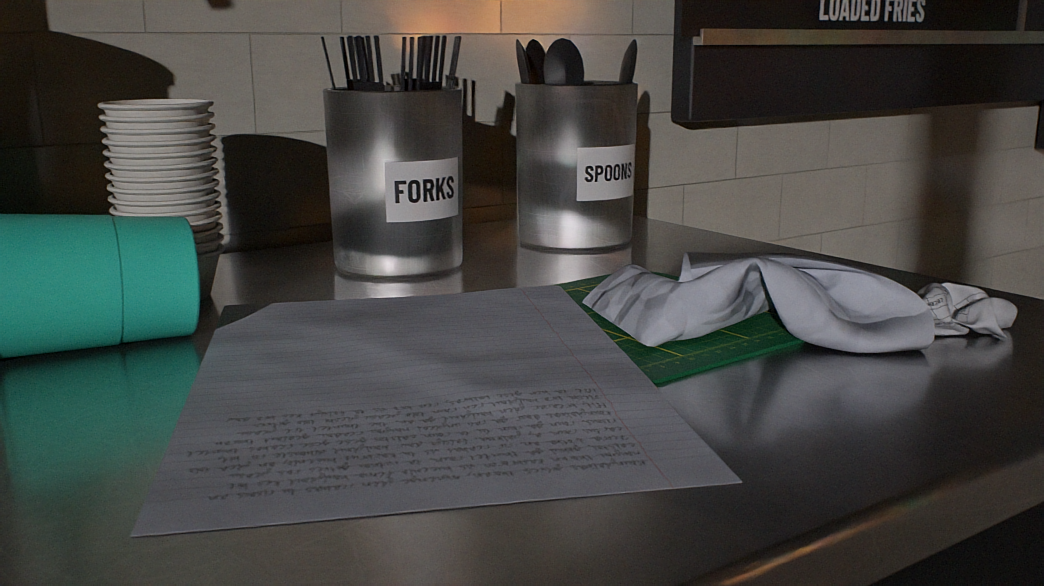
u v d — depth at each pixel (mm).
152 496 346
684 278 605
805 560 315
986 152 1335
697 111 969
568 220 749
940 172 1284
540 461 373
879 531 336
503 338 522
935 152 1269
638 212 1002
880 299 511
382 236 660
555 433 400
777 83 1024
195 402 437
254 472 365
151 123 569
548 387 446
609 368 473
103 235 494
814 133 1130
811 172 1140
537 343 513
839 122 1150
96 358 502
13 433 405
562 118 730
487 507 338
